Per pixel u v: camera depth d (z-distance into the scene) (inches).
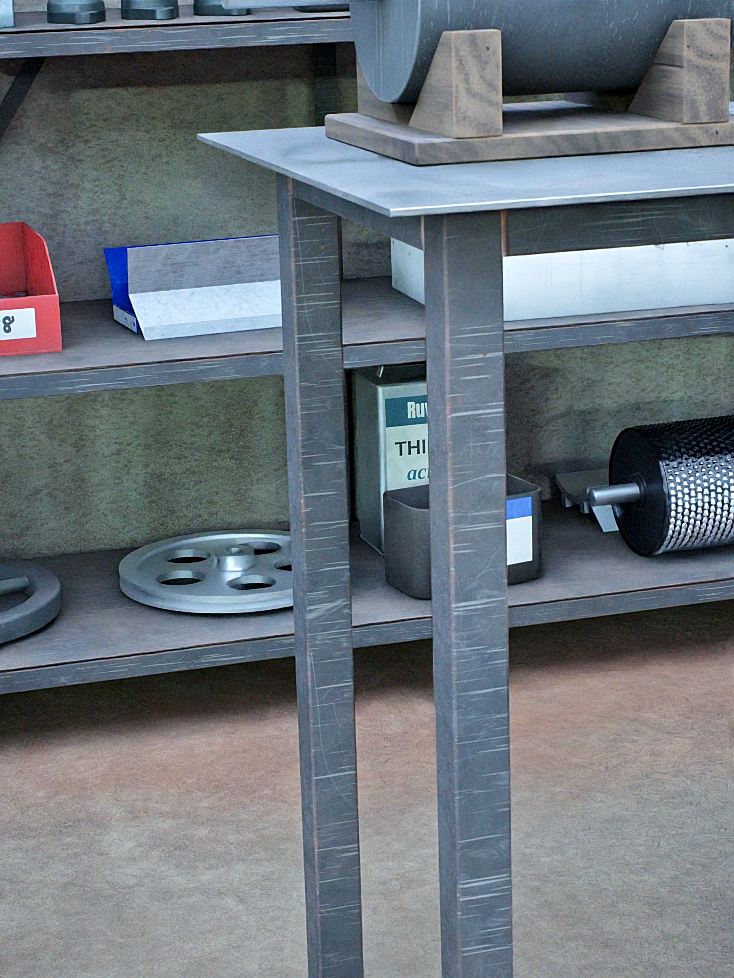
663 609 122.40
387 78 62.09
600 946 83.44
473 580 56.05
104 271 117.37
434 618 57.47
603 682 111.36
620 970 81.53
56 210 115.83
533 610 109.15
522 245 54.36
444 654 56.98
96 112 115.24
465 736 57.04
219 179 118.04
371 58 63.31
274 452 122.66
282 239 68.15
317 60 117.17
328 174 57.82
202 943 84.67
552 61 61.21
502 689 57.04
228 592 108.02
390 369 118.84
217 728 106.74
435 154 58.84
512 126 61.41
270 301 108.41
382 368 116.95
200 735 105.91
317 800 72.00
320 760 71.69
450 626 56.28
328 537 69.91
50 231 116.00
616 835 93.22
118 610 109.75
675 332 107.85
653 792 97.56
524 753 102.45
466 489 55.39
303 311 67.88
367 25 63.34
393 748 103.54
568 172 56.69
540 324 106.06
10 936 85.74
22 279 111.09
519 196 52.44
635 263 108.13
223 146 65.89
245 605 107.90
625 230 55.09
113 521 120.82
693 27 60.18
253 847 93.15
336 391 68.82
